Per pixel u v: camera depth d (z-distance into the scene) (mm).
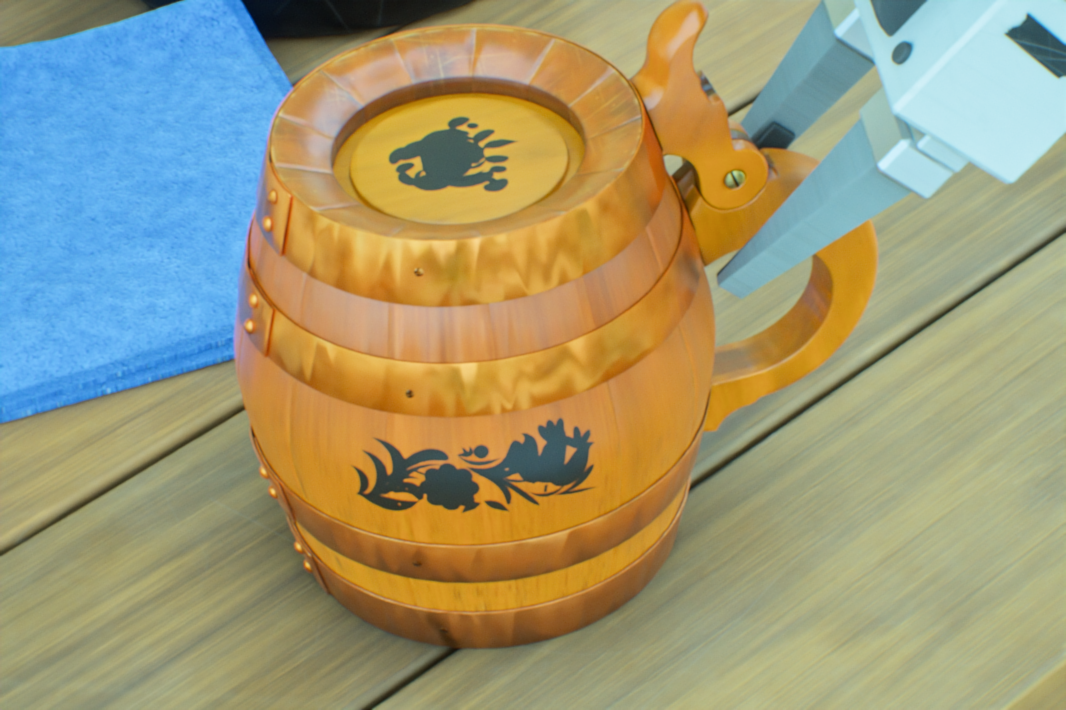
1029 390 873
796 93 800
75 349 900
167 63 1015
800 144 976
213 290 916
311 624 814
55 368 895
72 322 908
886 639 797
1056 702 796
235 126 984
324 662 803
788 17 1034
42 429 884
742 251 787
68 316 910
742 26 1031
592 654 799
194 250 932
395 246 725
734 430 867
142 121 990
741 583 817
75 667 807
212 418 886
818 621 804
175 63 1015
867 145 756
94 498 865
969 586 811
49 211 953
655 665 794
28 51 1015
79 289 920
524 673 795
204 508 853
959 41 717
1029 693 782
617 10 1043
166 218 946
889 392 876
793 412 875
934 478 845
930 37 727
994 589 809
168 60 1016
